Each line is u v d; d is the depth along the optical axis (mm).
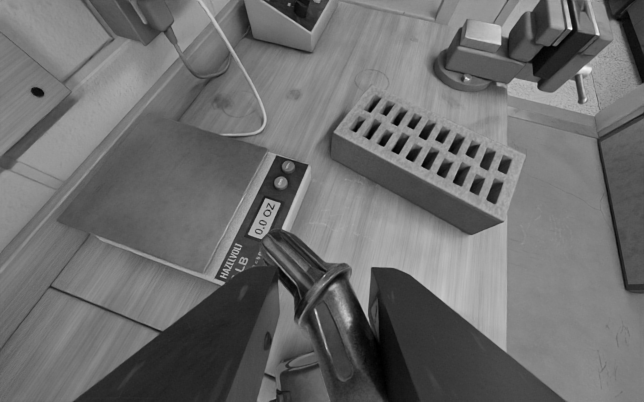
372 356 76
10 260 246
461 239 332
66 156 290
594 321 1118
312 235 327
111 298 287
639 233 1195
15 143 233
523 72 426
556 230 1303
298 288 90
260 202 293
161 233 262
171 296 290
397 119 367
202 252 255
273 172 312
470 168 303
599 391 1005
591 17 340
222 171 297
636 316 1133
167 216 270
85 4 264
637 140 1337
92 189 281
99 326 274
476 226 309
